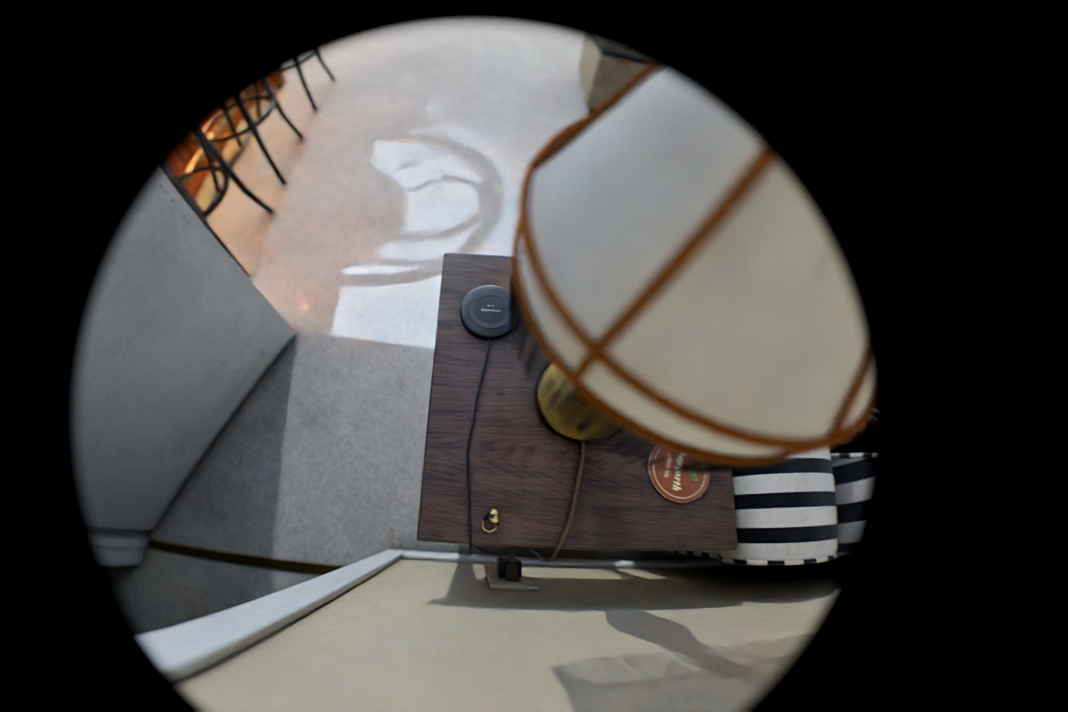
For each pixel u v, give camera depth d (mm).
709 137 112
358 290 1246
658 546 464
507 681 245
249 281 900
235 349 979
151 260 630
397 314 1220
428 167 1426
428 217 1344
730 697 197
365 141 1478
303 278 1261
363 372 1158
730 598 517
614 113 154
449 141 1477
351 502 1042
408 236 1316
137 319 667
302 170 1426
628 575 794
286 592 403
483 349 542
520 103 1573
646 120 134
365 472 1068
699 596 545
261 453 1079
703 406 160
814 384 139
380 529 1022
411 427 1109
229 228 1335
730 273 128
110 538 834
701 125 113
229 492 1043
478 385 523
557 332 196
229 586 965
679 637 342
